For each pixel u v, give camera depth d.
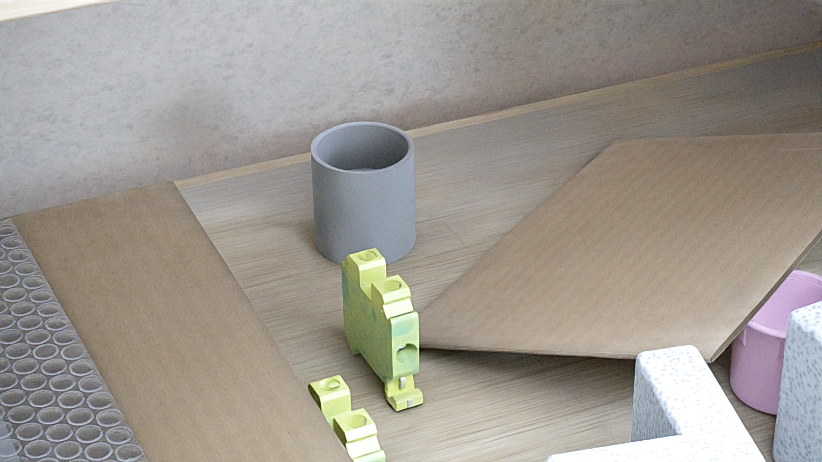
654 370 0.681
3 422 0.680
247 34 0.977
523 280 0.835
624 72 1.088
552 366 0.808
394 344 0.766
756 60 1.046
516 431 0.771
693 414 0.659
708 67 1.040
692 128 0.982
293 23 0.985
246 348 0.717
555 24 1.051
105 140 0.976
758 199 0.842
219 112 0.994
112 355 0.714
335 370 0.808
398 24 1.011
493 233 0.899
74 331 0.728
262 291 0.860
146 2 0.945
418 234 0.899
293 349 0.821
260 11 0.973
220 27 0.969
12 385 0.699
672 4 1.077
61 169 0.975
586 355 0.756
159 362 0.710
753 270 0.778
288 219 0.912
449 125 0.989
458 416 0.780
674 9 1.079
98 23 0.940
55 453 0.665
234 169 0.954
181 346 0.719
